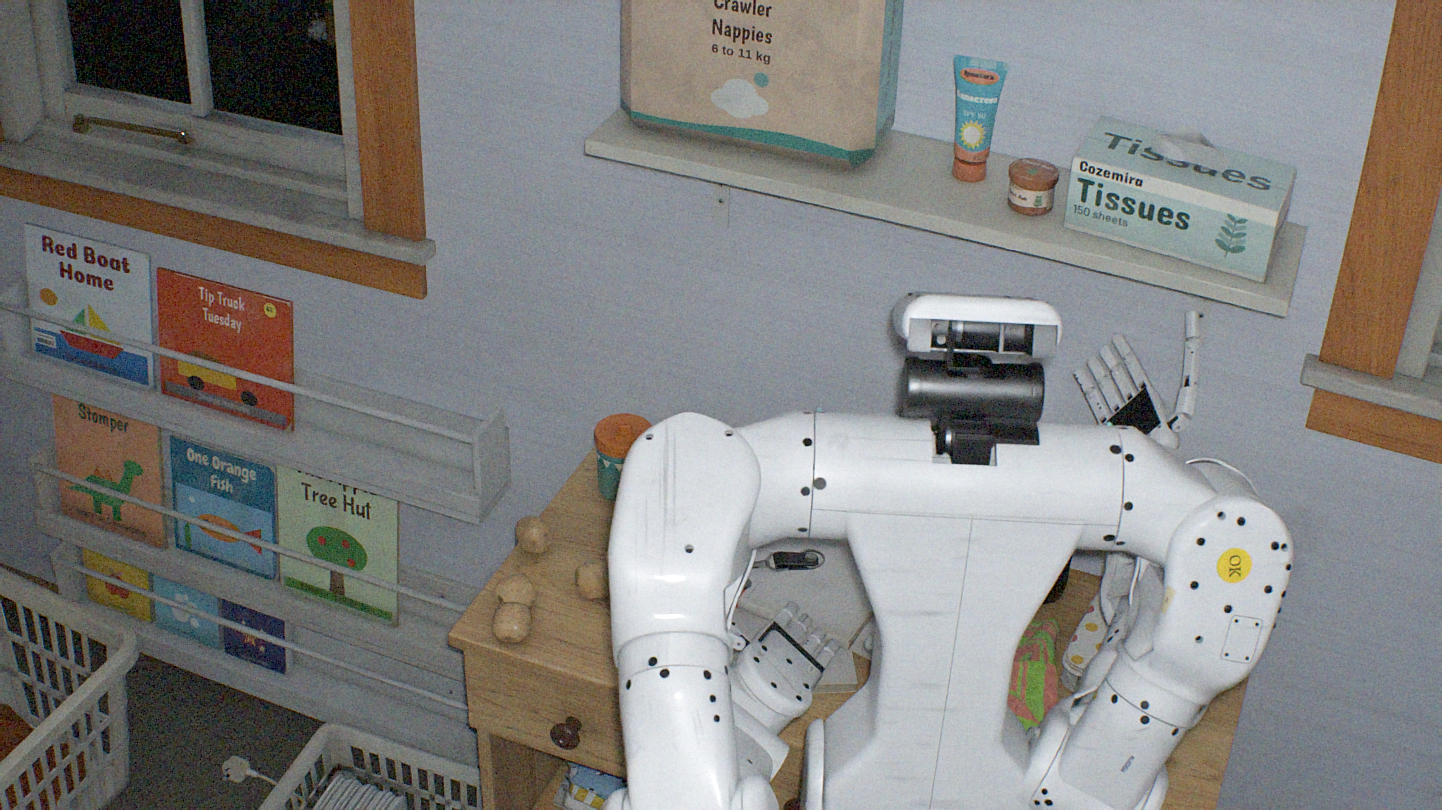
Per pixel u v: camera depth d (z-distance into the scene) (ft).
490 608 7.287
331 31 7.769
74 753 9.101
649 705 4.439
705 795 4.404
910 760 5.139
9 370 9.249
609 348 7.994
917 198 6.426
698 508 4.580
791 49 6.323
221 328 8.797
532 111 7.470
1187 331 6.314
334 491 9.114
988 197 6.452
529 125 7.514
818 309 7.454
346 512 9.139
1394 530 6.922
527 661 7.066
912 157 6.680
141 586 10.162
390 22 7.425
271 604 9.387
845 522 4.775
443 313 8.262
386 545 9.123
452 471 8.679
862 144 6.474
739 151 6.673
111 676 9.068
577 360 8.102
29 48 8.626
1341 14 5.917
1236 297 6.022
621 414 7.858
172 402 9.073
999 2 6.415
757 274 7.478
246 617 9.902
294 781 9.236
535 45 7.287
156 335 9.059
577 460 8.427
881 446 4.747
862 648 6.997
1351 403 6.649
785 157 6.645
